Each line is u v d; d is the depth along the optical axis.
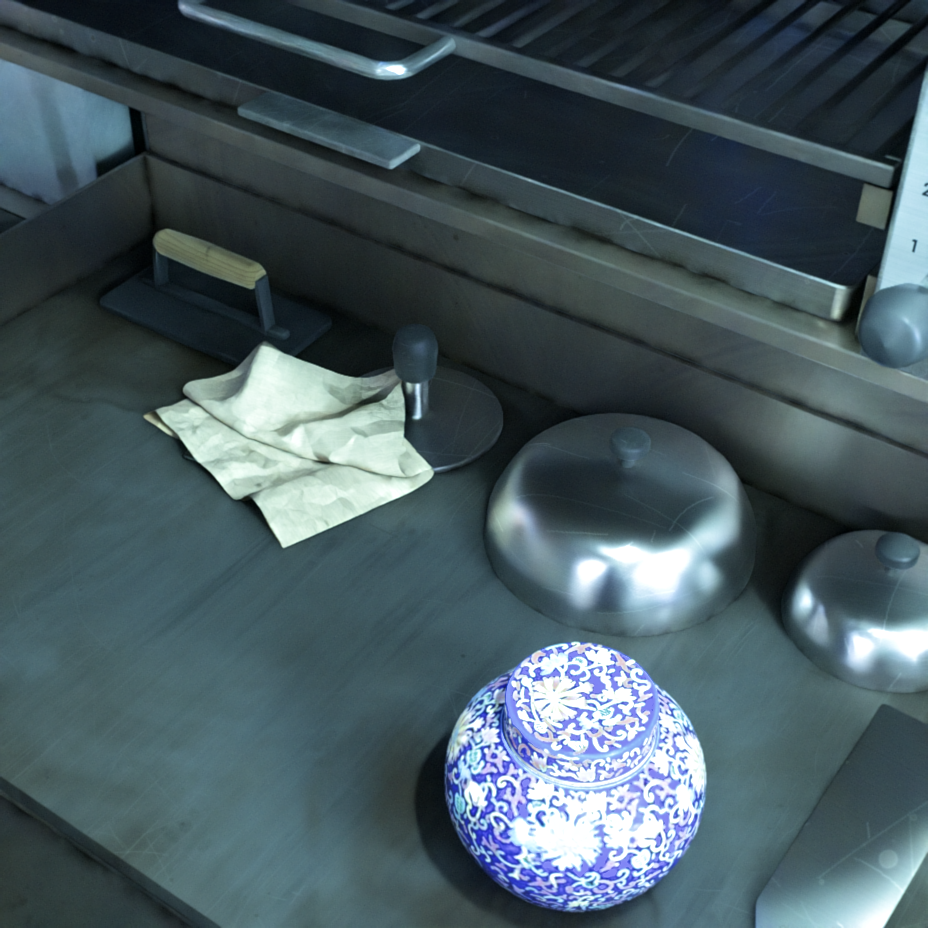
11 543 1.233
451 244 1.375
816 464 1.249
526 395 1.405
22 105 1.605
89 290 1.536
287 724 1.086
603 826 0.873
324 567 1.216
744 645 1.155
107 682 1.115
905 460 1.193
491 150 0.904
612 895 0.895
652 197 0.862
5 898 0.997
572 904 0.902
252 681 1.118
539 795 0.880
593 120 0.938
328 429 1.308
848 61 1.013
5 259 1.451
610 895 0.894
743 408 1.263
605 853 0.873
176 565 1.216
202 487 1.293
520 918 0.960
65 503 1.274
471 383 1.408
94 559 1.220
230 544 1.236
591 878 0.880
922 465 1.186
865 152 0.709
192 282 1.534
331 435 1.304
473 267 1.374
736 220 0.842
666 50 1.023
